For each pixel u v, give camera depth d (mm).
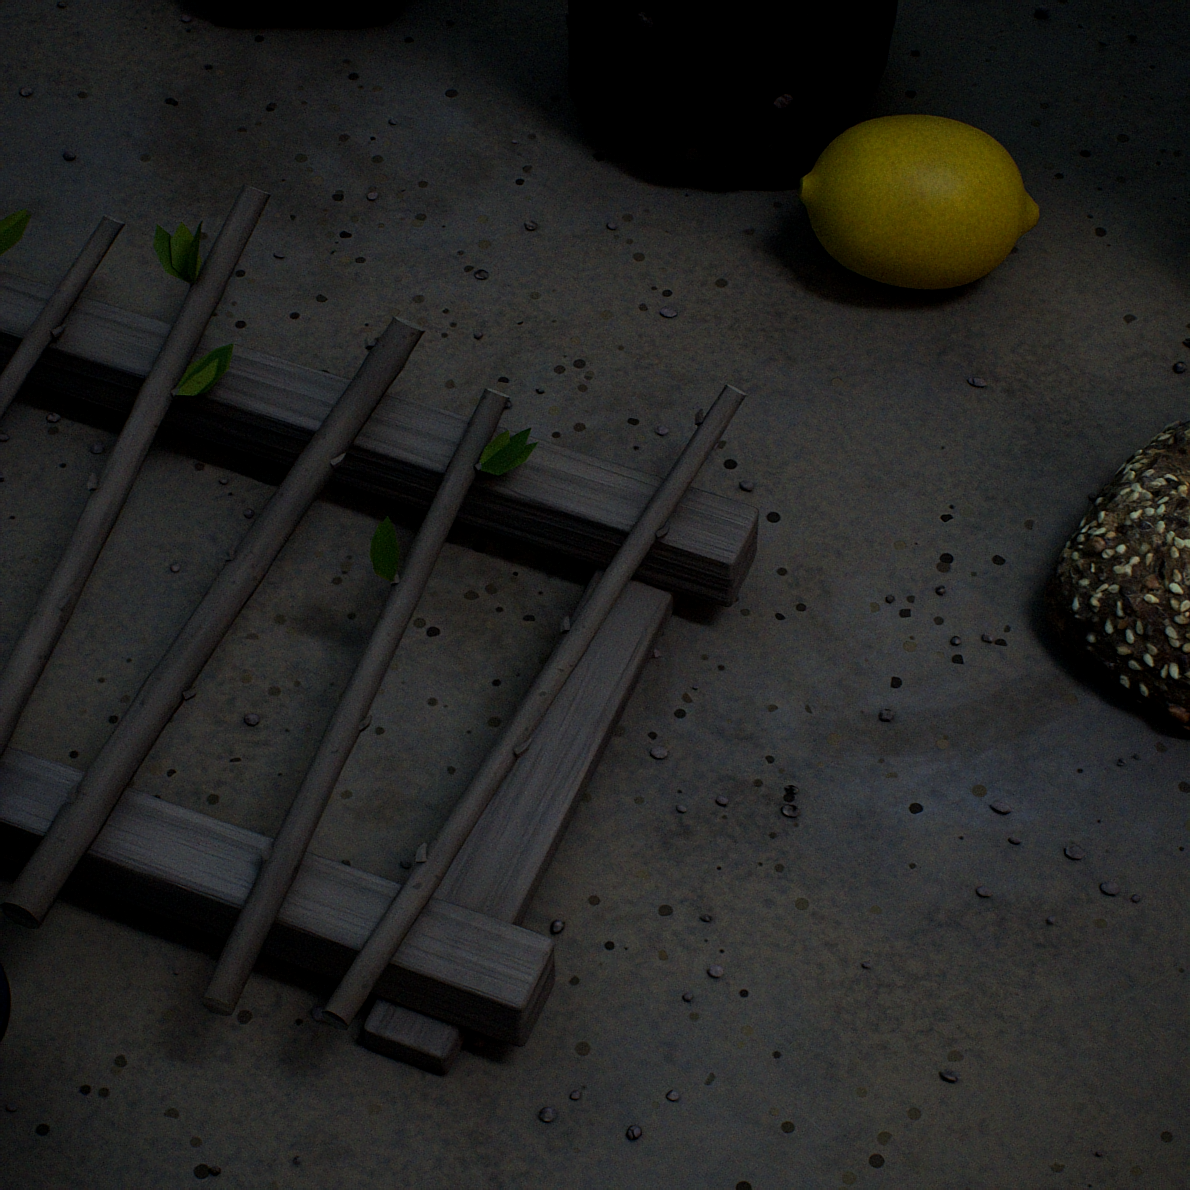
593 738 789
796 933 766
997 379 882
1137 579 796
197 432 850
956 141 869
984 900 772
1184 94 957
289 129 949
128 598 834
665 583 816
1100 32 975
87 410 877
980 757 799
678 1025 750
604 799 792
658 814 789
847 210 868
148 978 759
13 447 868
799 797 792
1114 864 778
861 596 833
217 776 797
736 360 887
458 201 929
